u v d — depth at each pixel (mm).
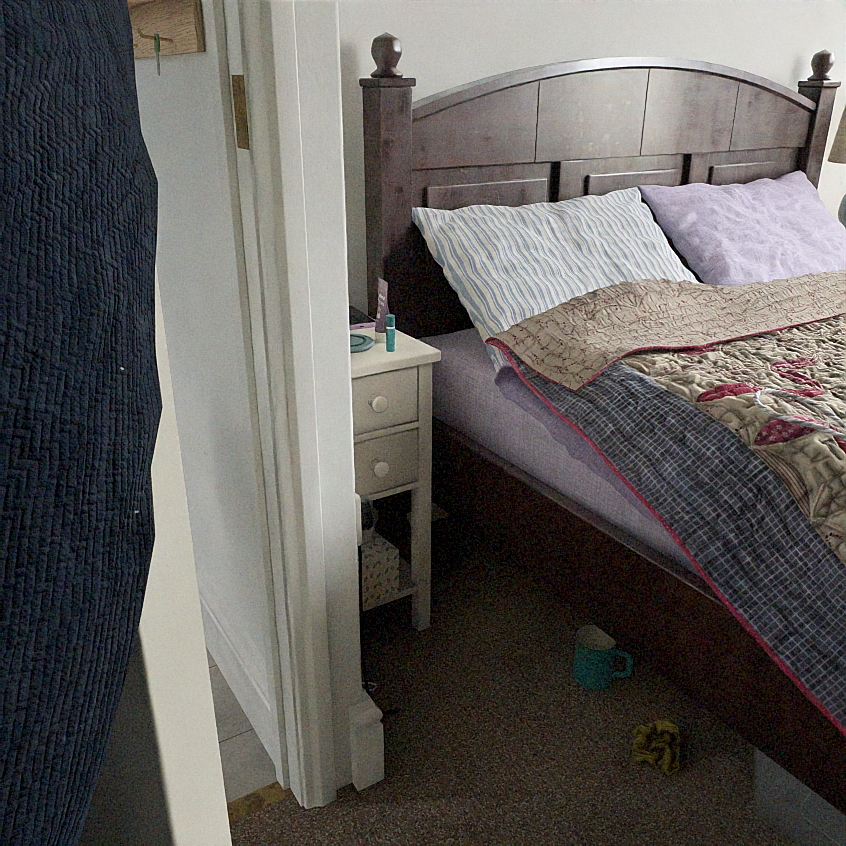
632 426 1116
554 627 1690
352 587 1169
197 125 1061
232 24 839
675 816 1254
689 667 1165
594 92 1833
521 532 1461
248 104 857
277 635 1178
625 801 1280
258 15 821
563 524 1349
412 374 1439
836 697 881
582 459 1262
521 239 1681
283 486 1035
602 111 1864
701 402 1097
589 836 1220
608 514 1329
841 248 2116
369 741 1270
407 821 1244
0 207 115
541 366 1291
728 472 1003
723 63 2125
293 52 847
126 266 143
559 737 1405
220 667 1557
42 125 126
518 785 1309
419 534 1583
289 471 1030
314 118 901
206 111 1020
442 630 1681
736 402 1064
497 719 1445
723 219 1983
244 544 1300
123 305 140
